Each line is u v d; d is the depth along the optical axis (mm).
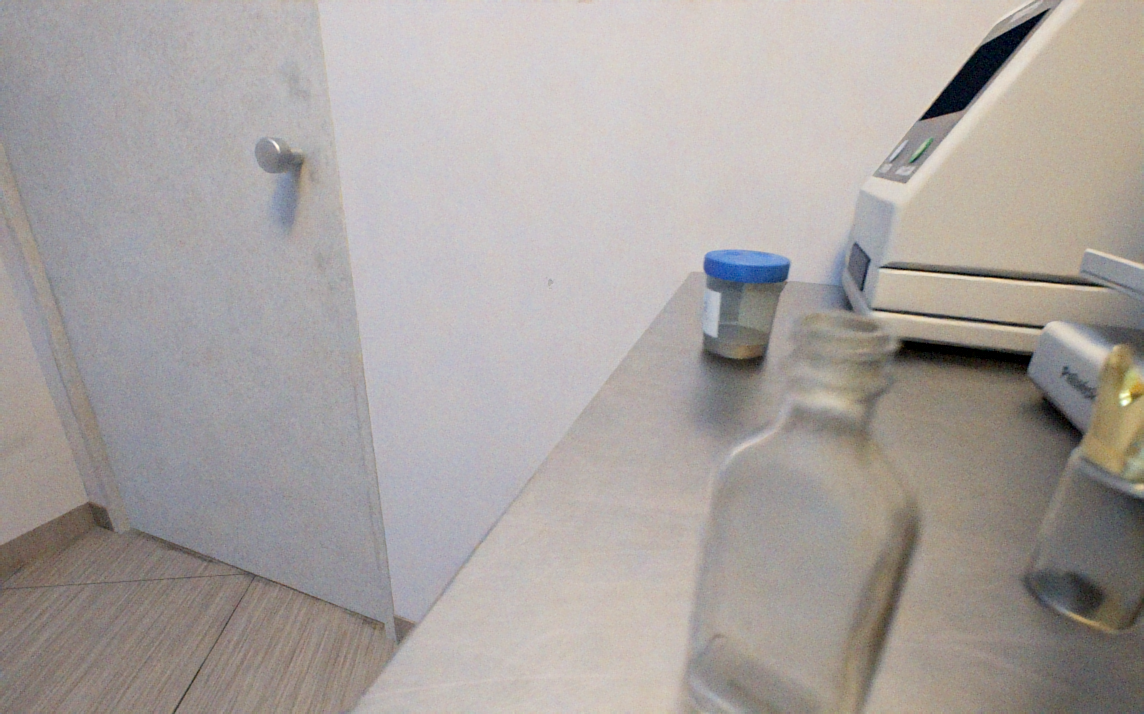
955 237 376
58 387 1337
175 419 1237
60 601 1254
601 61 638
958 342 397
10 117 1090
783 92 583
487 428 888
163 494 1367
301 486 1152
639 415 299
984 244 371
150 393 1238
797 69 572
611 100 649
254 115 871
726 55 591
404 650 156
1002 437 287
